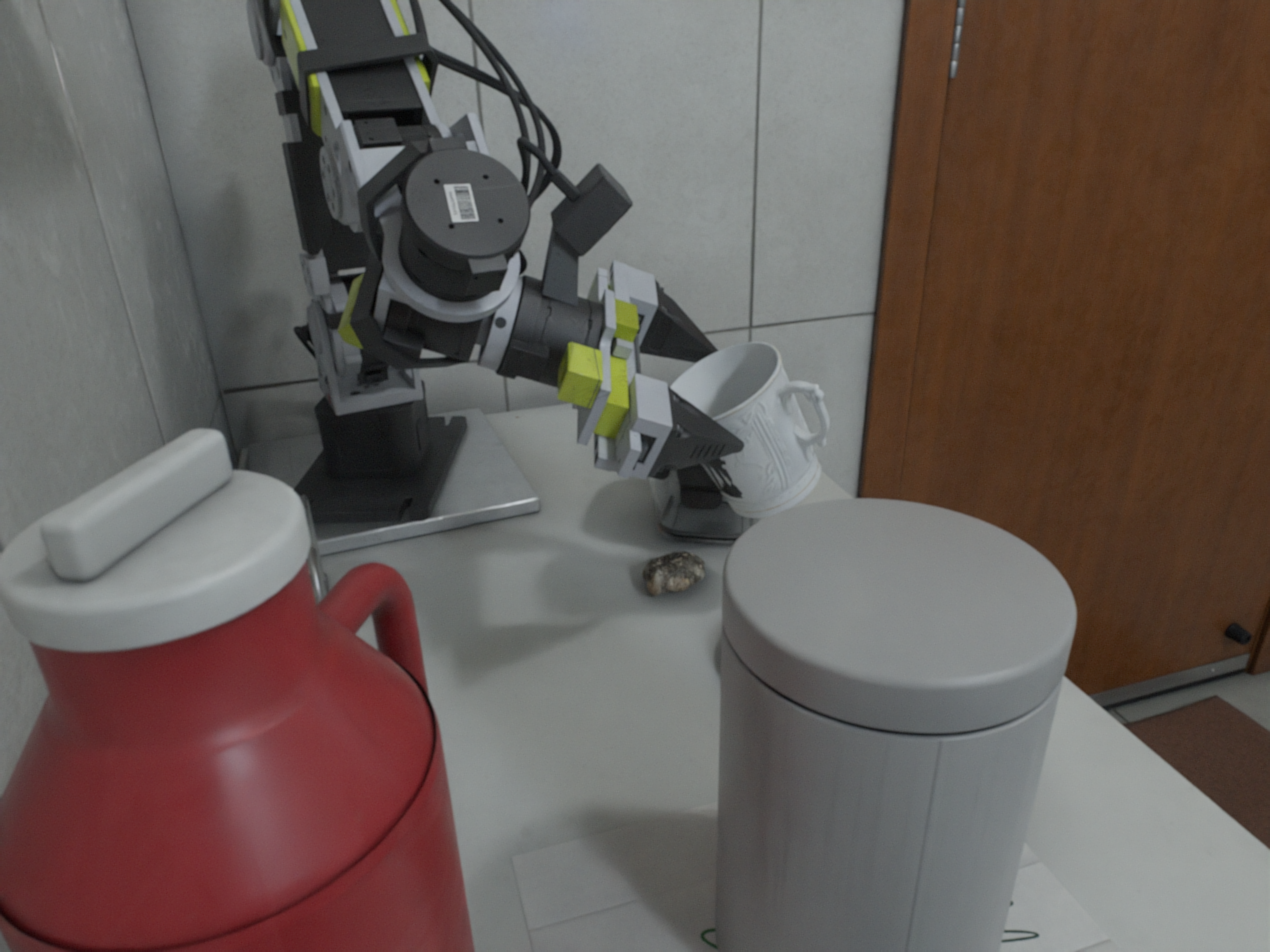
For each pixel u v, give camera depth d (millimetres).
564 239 495
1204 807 474
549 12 873
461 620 646
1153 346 1294
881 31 980
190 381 782
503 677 586
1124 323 1260
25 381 414
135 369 612
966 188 1094
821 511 364
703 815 478
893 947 322
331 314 716
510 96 590
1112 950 402
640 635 624
